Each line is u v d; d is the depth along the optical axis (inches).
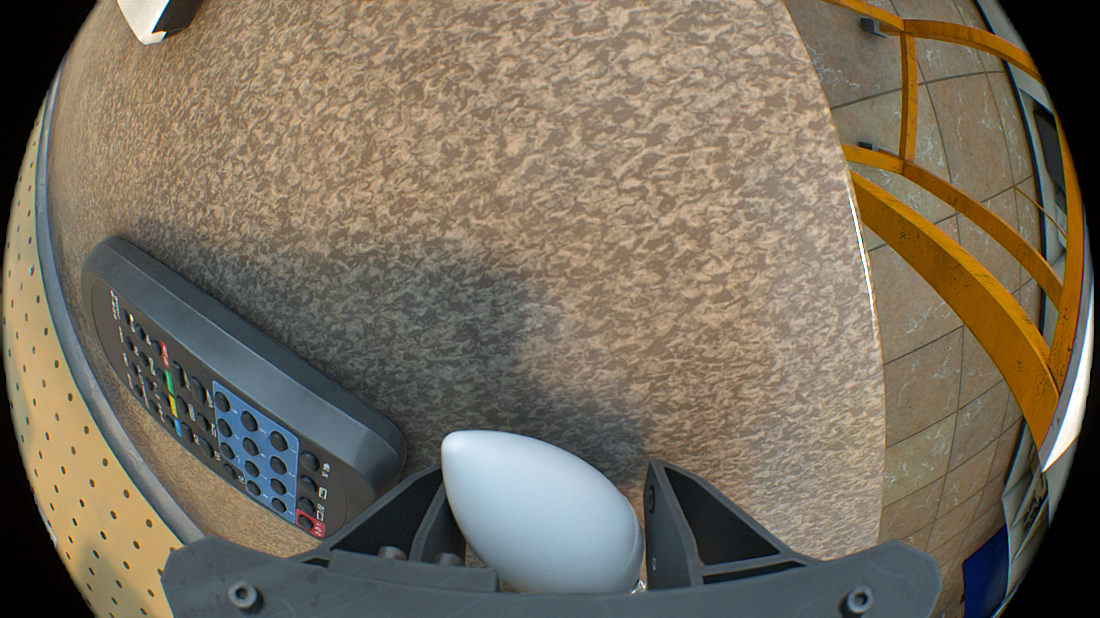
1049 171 19.35
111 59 3.47
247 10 3.26
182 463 7.41
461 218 4.00
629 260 3.93
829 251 3.56
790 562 3.19
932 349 39.20
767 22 2.83
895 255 36.09
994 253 32.38
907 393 42.13
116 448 8.12
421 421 5.17
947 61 25.39
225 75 3.63
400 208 4.05
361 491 4.55
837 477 4.64
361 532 3.67
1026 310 33.14
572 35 3.17
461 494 3.41
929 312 37.57
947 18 22.38
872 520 4.92
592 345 4.35
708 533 4.06
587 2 3.03
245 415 4.37
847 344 3.90
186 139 4.03
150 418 7.00
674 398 4.47
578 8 3.06
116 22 3.05
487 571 2.19
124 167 4.35
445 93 3.52
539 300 4.23
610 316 4.19
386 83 3.54
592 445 4.90
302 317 4.81
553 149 3.61
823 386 4.14
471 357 4.64
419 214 4.04
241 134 3.92
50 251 6.39
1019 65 6.27
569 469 3.85
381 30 3.32
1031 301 32.30
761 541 3.46
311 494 4.86
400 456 4.89
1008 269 32.33
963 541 53.47
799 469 4.65
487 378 4.72
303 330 4.89
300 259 4.47
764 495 4.90
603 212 3.78
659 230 3.77
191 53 3.51
